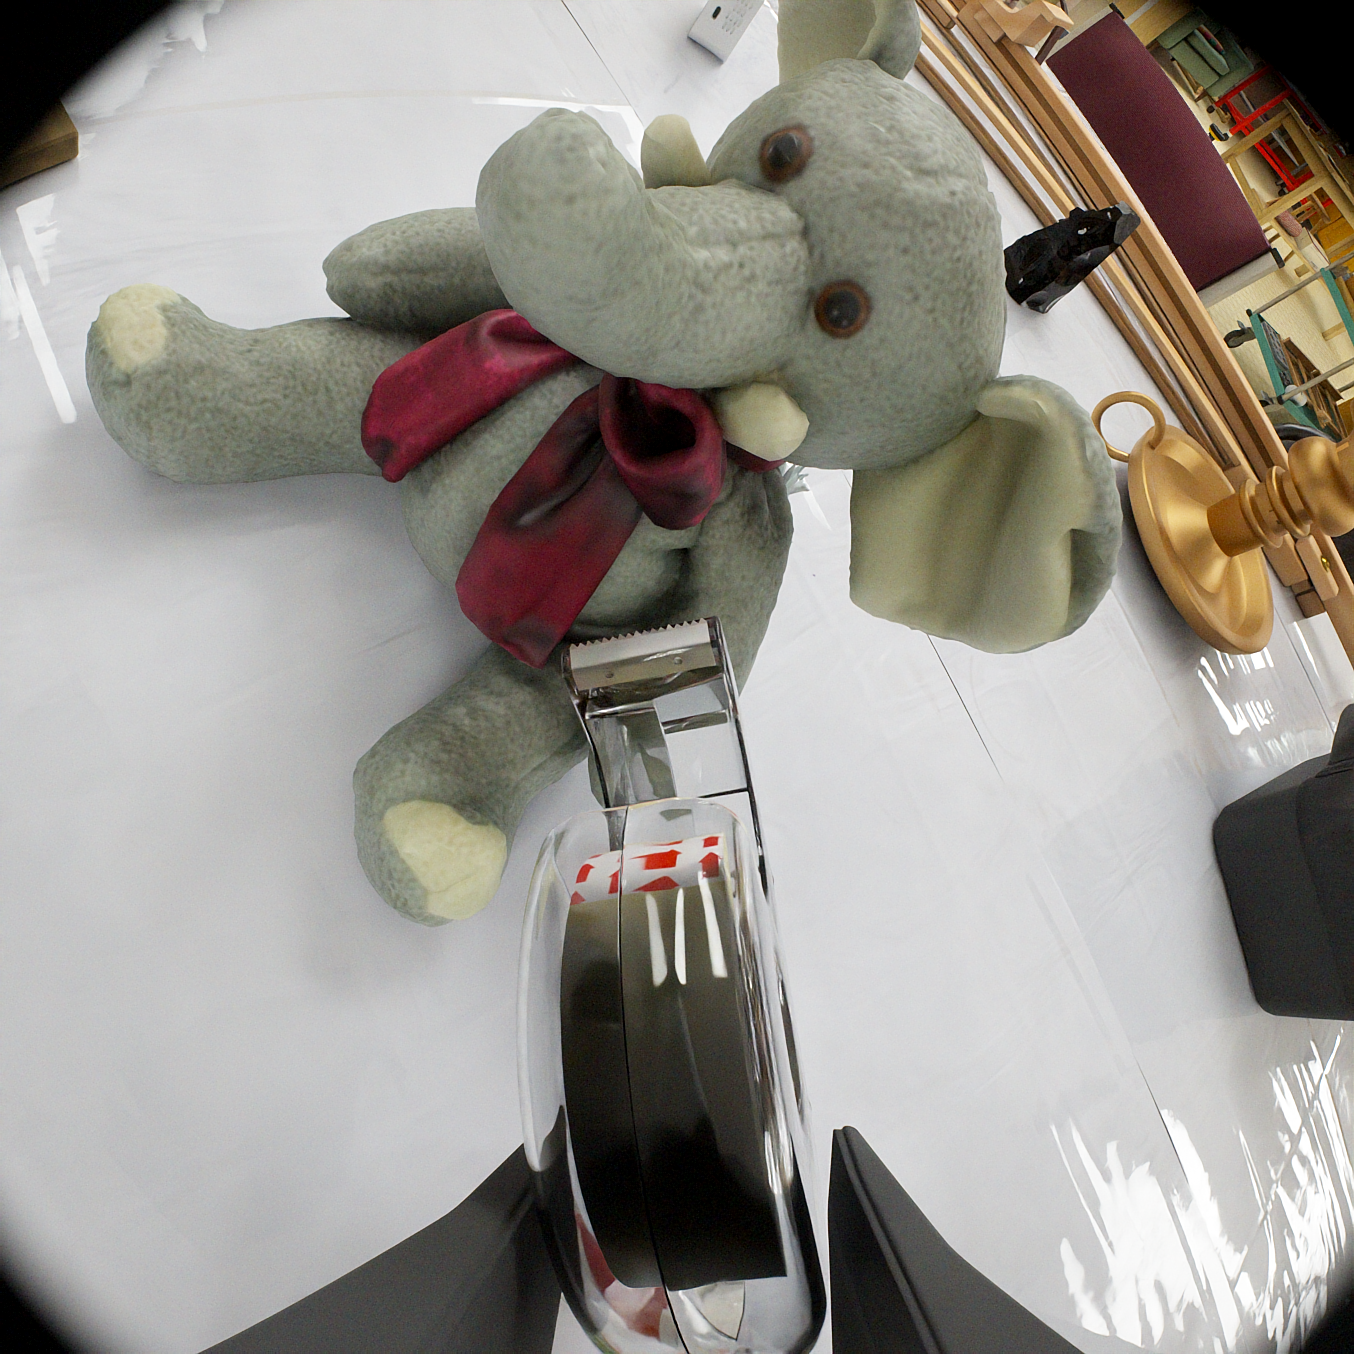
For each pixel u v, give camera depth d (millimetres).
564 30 392
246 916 219
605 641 116
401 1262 58
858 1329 70
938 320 162
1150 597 539
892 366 166
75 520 220
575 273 123
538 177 110
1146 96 889
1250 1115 450
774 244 152
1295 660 664
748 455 214
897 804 359
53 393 224
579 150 109
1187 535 539
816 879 324
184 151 265
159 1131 192
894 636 387
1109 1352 341
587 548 208
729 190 154
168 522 234
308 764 238
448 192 323
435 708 232
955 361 167
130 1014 197
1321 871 428
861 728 360
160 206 256
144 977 201
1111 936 416
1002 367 519
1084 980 393
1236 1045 458
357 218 296
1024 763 413
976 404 178
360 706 251
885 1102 313
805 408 179
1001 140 651
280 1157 206
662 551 228
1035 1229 336
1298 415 2899
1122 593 518
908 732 375
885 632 385
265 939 220
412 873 203
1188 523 541
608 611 240
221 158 272
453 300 237
